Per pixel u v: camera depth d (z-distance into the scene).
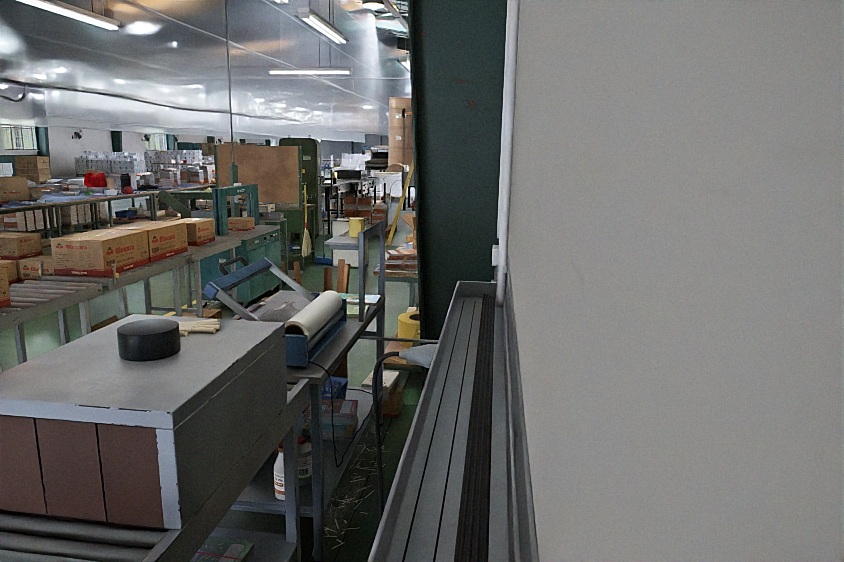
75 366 1.438
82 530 1.278
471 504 0.513
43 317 5.499
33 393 1.276
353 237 2.900
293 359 2.181
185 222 4.753
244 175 7.848
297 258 8.724
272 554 2.026
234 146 7.784
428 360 1.258
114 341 1.628
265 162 7.774
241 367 1.530
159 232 4.399
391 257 3.893
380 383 3.406
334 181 11.456
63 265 3.808
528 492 0.389
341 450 2.726
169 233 4.532
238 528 2.497
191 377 1.384
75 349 1.558
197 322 1.780
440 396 0.776
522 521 0.412
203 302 5.926
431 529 0.502
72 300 3.410
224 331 1.737
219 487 1.432
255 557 2.009
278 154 7.729
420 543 0.483
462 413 0.727
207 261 5.793
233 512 2.606
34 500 1.299
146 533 1.266
